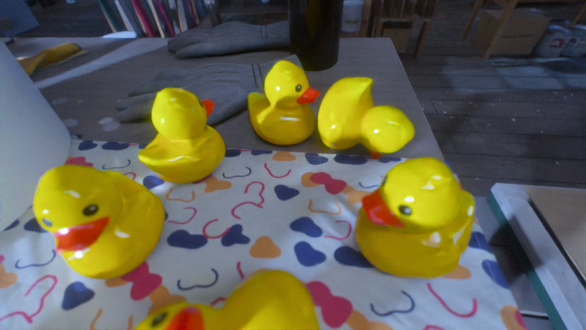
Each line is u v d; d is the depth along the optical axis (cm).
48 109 25.7
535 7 302.5
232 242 18.6
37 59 40.9
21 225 20.4
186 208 20.9
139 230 16.2
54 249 18.8
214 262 17.5
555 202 57.3
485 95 170.5
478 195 112.7
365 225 15.9
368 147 22.0
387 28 214.2
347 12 196.3
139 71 40.8
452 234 14.4
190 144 20.7
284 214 20.1
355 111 20.6
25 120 21.6
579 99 162.3
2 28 295.8
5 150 19.7
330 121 21.0
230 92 29.6
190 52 41.9
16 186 20.5
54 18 363.8
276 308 9.2
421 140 25.9
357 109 20.6
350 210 20.1
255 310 9.3
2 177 19.6
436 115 156.6
